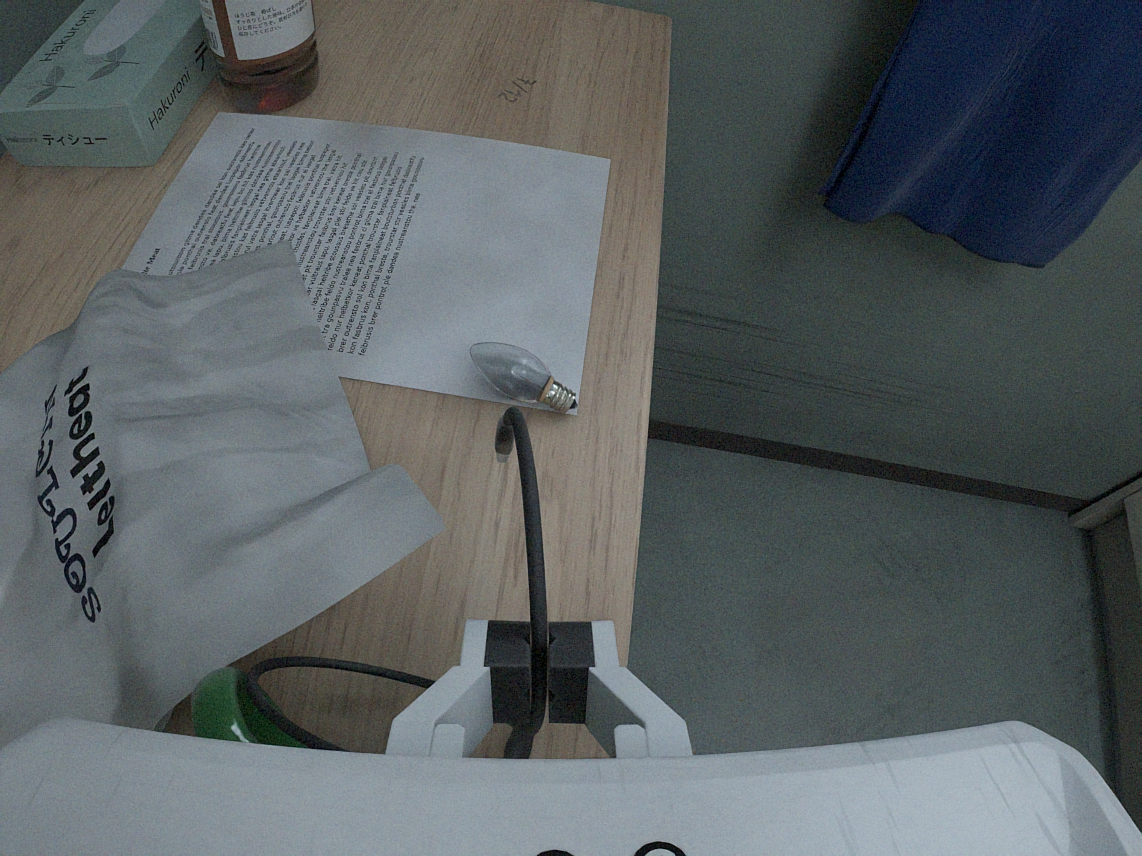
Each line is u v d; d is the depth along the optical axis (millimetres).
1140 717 944
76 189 337
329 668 249
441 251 341
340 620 257
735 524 1088
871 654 1018
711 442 1122
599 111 410
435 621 263
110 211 332
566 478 297
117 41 332
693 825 93
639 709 125
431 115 390
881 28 464
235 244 329
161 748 98
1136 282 639
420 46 423
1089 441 955
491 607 268
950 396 911
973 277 696
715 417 1055
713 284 783
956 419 962
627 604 276
